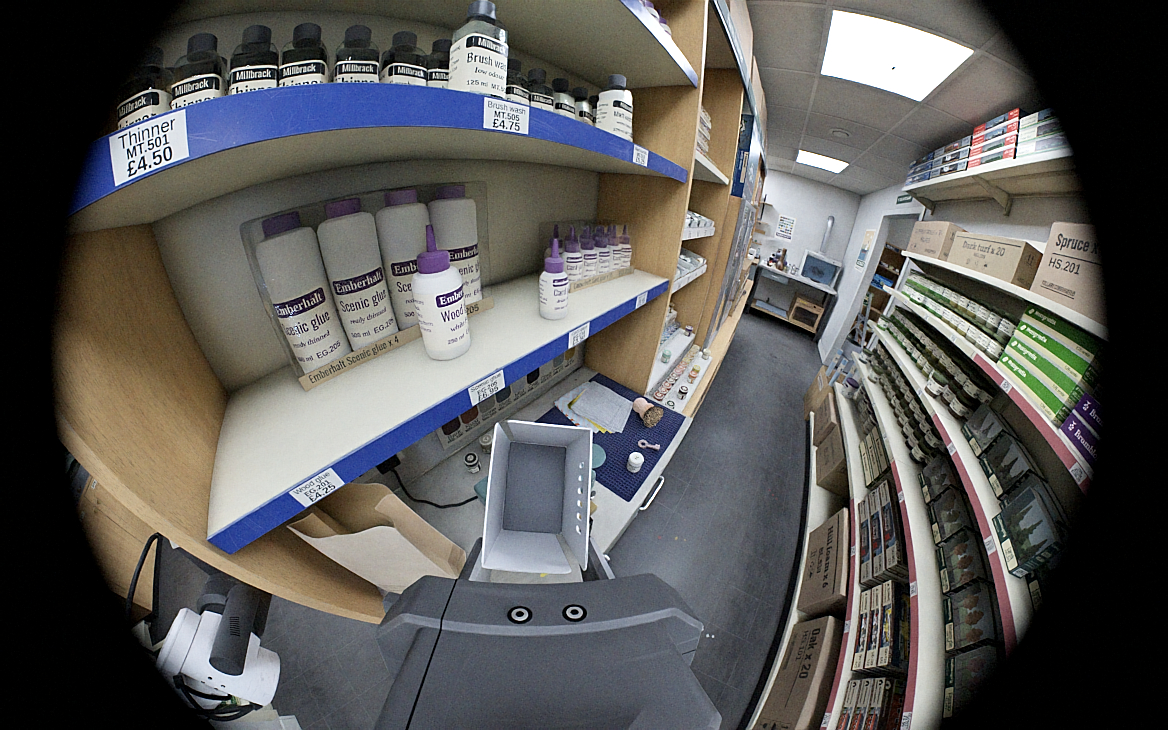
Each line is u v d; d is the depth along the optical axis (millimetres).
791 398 2145
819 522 990
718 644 666
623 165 416
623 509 504
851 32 293
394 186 287
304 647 374
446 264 251
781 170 2973
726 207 866
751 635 667
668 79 373
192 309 116
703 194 900
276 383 211
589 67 365
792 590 774
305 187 193
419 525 269
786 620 650
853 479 856
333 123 83
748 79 592
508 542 148
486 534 110
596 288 515
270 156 93
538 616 59
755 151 900
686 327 1139
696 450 1673
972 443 295
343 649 458
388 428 198
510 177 431
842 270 2851
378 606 245
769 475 1454
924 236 715
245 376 192
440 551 310
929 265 830
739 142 768
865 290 2077
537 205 510
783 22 434
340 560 196
